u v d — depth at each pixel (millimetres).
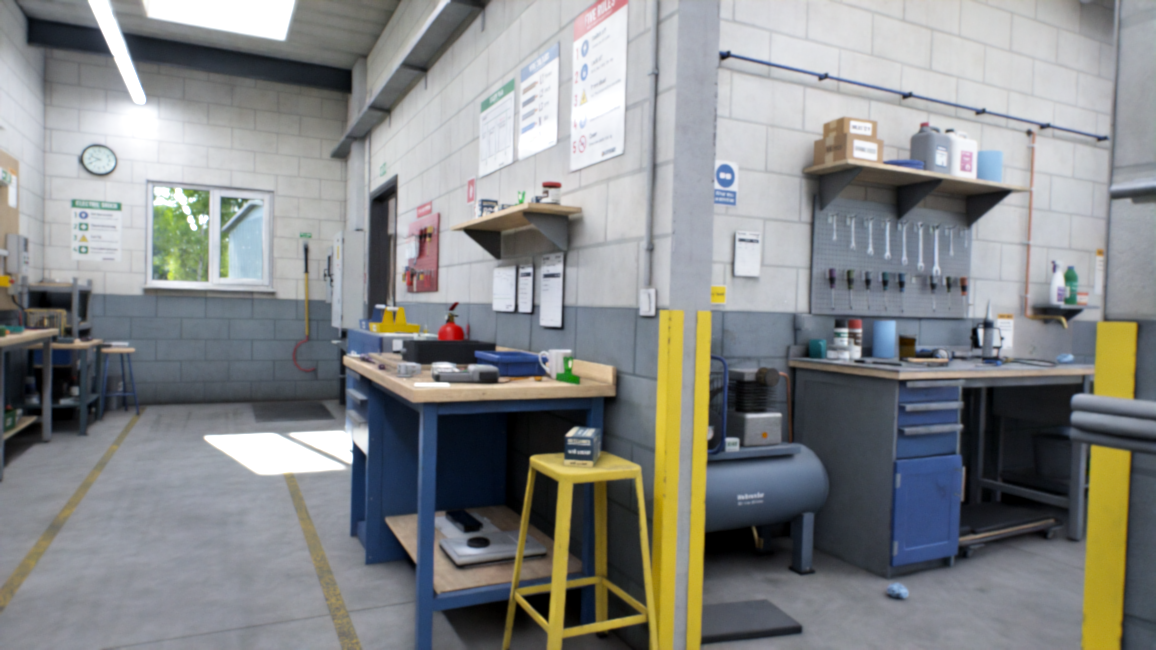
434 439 2227
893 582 3026
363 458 3432
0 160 5432
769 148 3478
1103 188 4695
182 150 7420
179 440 5598
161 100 7321
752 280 3466
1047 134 4419
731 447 2932
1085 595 1126
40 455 4948
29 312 5766
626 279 2436
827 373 3375
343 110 8094
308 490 4231
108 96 7123
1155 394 1050
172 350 7449
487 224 3210
